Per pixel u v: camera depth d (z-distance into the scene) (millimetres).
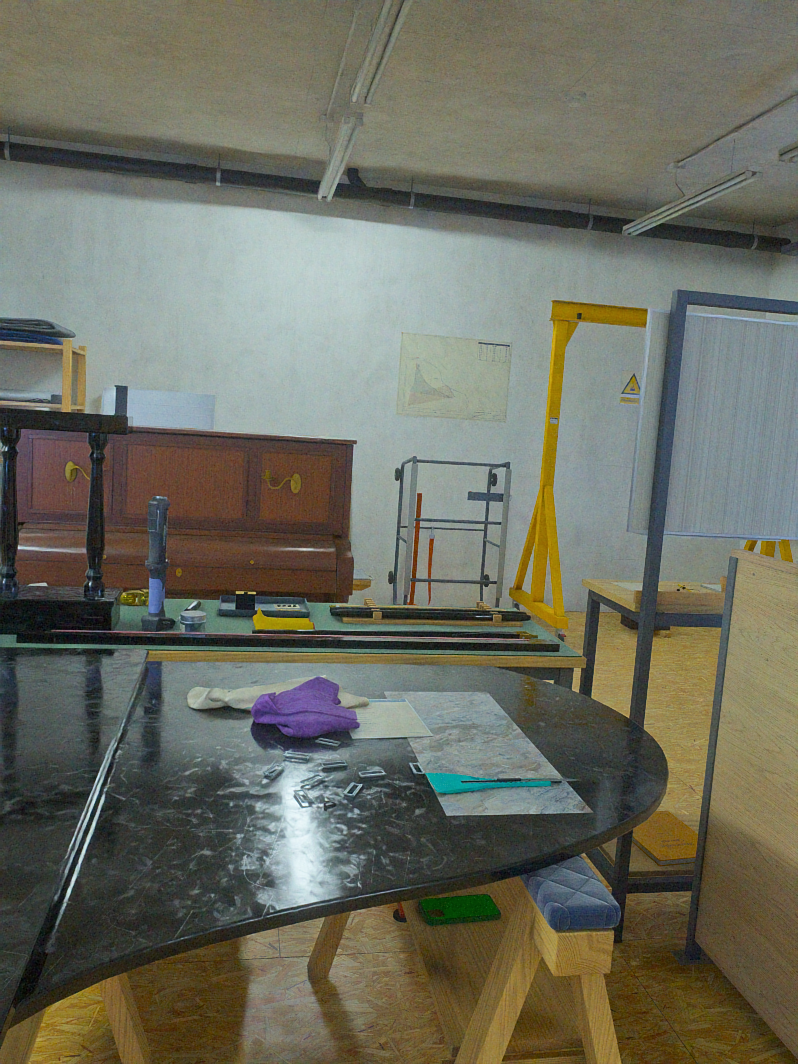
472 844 1215
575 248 6345
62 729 1465
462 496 6434
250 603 2489
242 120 5007
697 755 3777
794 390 2247
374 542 6357
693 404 2201
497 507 6494
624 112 4496
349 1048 1871
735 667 2131
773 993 1931
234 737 1557
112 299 5813
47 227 5682
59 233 5700
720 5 3340
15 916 925
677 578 6841
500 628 2523
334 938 2088
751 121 4480
